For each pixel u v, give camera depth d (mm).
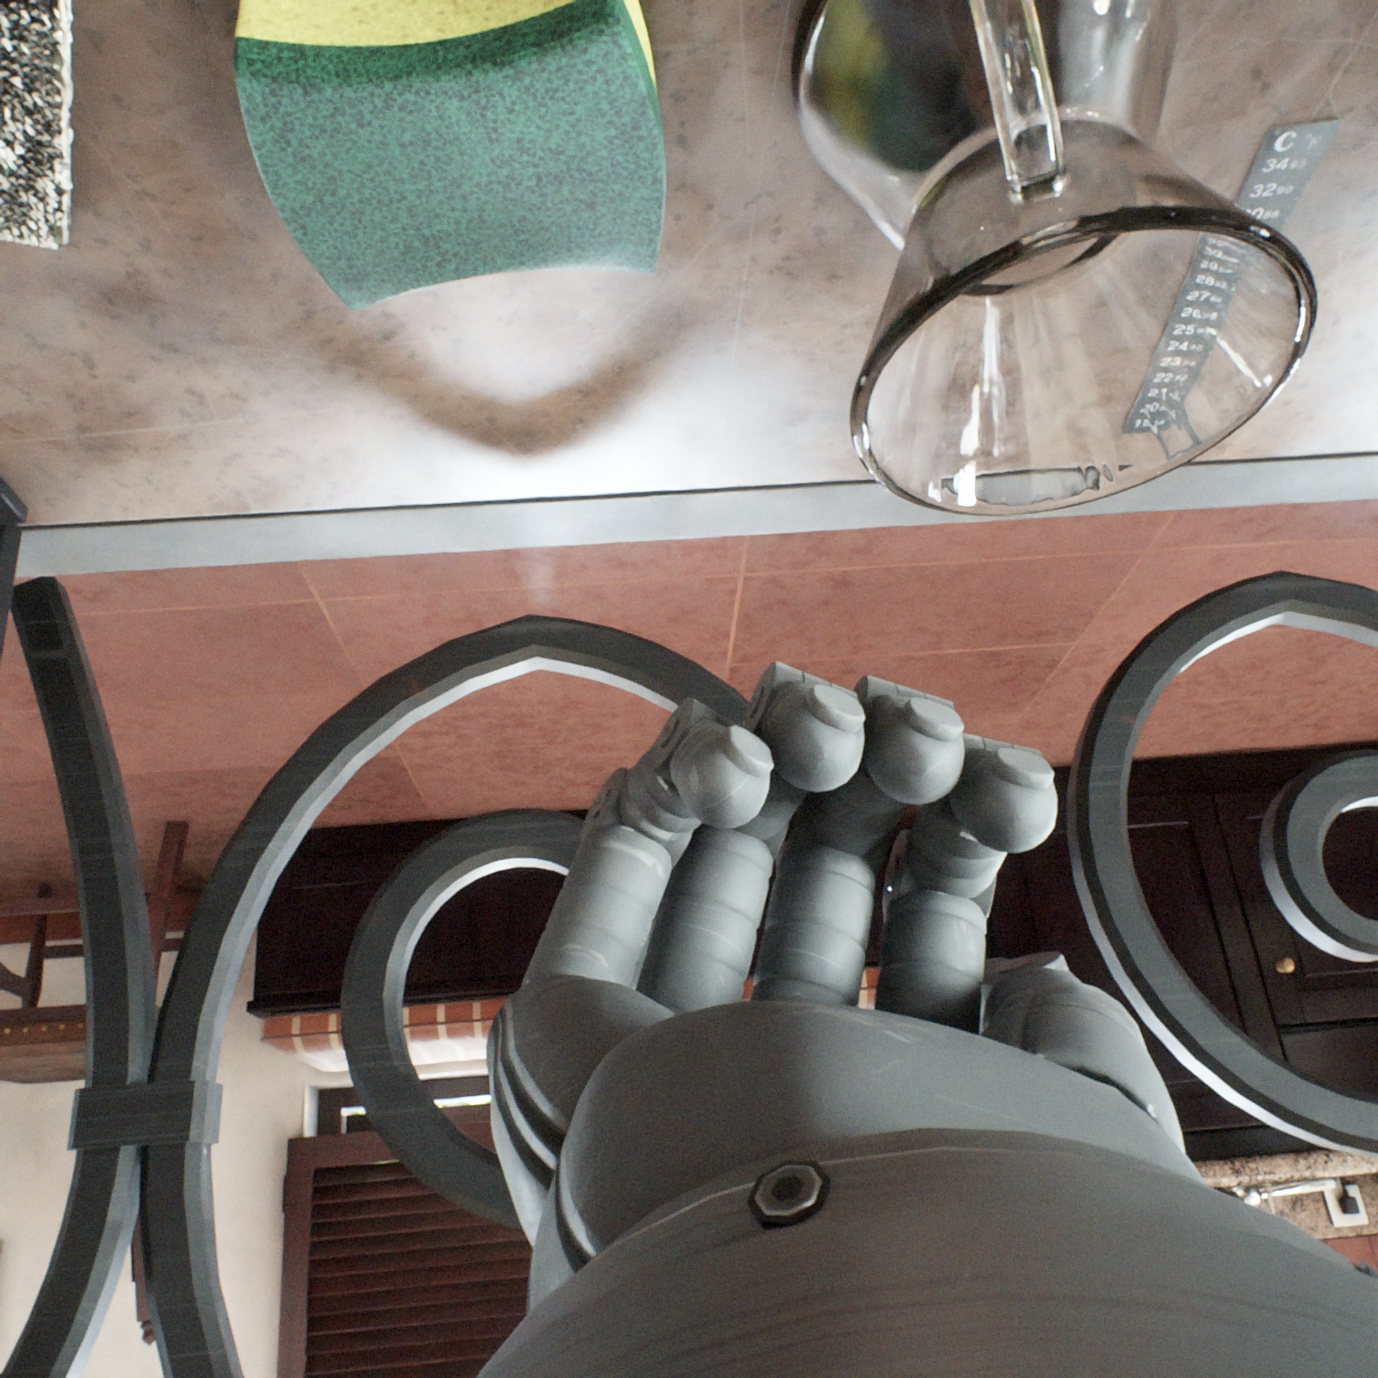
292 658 1840
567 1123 89
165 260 309
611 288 333
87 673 426
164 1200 352
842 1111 70
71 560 455
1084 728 433
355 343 344
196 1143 361
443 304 333
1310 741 2639
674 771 138
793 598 1800
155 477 395
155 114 270
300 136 247
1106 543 1726
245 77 234
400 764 2292
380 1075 368
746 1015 83
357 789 2399
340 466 398
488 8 241
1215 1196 56
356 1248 2625
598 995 111
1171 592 1892
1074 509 484
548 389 371
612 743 2287
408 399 369
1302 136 303
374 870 2536
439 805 2531
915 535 1658
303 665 1866
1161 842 2520
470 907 2521
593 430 392
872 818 159
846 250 327
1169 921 2450
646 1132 74
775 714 140
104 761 410
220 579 1607
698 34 263
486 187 263
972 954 159
